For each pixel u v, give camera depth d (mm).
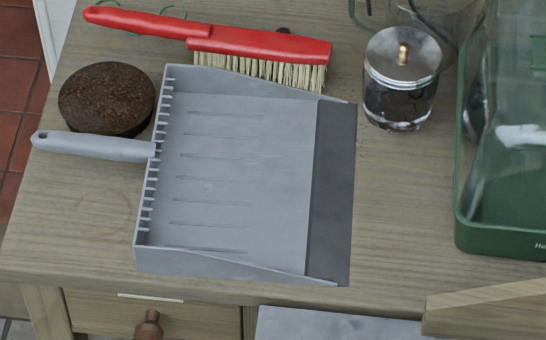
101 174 1279
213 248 1216
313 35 1405
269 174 1275
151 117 1327
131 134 1296
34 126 2456
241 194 1259
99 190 1266
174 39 1326
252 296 1192
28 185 1270
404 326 1167
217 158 1288
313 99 1337
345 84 1358
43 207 1252
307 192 1260
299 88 1354
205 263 1178
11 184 2366
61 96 1310
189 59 1381
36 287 1268
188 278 1200
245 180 1269
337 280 1196
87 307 1292
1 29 2623
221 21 1418
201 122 1319
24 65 2559
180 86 1338
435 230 1237
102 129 1282
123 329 1321
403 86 1235
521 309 1100
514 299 1088
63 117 1292
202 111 1329
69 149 1233
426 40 1269
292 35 1322
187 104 1335
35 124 2460
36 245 1223
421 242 1227
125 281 1199
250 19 1420
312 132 1310
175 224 1236
